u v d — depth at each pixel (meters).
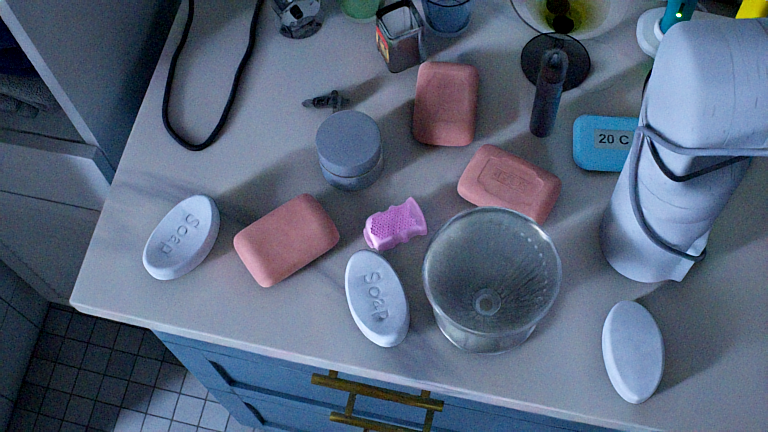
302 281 0.915
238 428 1.726
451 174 0.951
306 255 0.900
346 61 1.010
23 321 1.744
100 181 1.106
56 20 0.903
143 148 0.981
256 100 0.996
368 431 1.364
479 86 0.990
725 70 0.607
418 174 0.953
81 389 1.768
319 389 1.235
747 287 0.889
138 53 1.111
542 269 0.825
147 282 0.922
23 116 1.071
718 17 0.993
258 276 0.894
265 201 0.950
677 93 0.623
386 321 0.865
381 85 0.996
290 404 1.341
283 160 0.967
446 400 1.088
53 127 1.067
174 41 1.032
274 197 0.951
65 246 1.408
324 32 1.026
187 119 0.992
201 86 1.007
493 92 0.986
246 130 0.983
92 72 1.003
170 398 1.754
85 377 1.777
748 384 0.853
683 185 0.696
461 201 0.939
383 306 0.874
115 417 1.744
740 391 0.851
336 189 0.951
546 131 0.951
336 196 0.948
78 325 1.819
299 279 0.916
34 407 1.758
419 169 0.955
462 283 0.869
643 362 0.834
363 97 0.991
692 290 0.891
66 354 1.797
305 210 0.913
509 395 0.862
